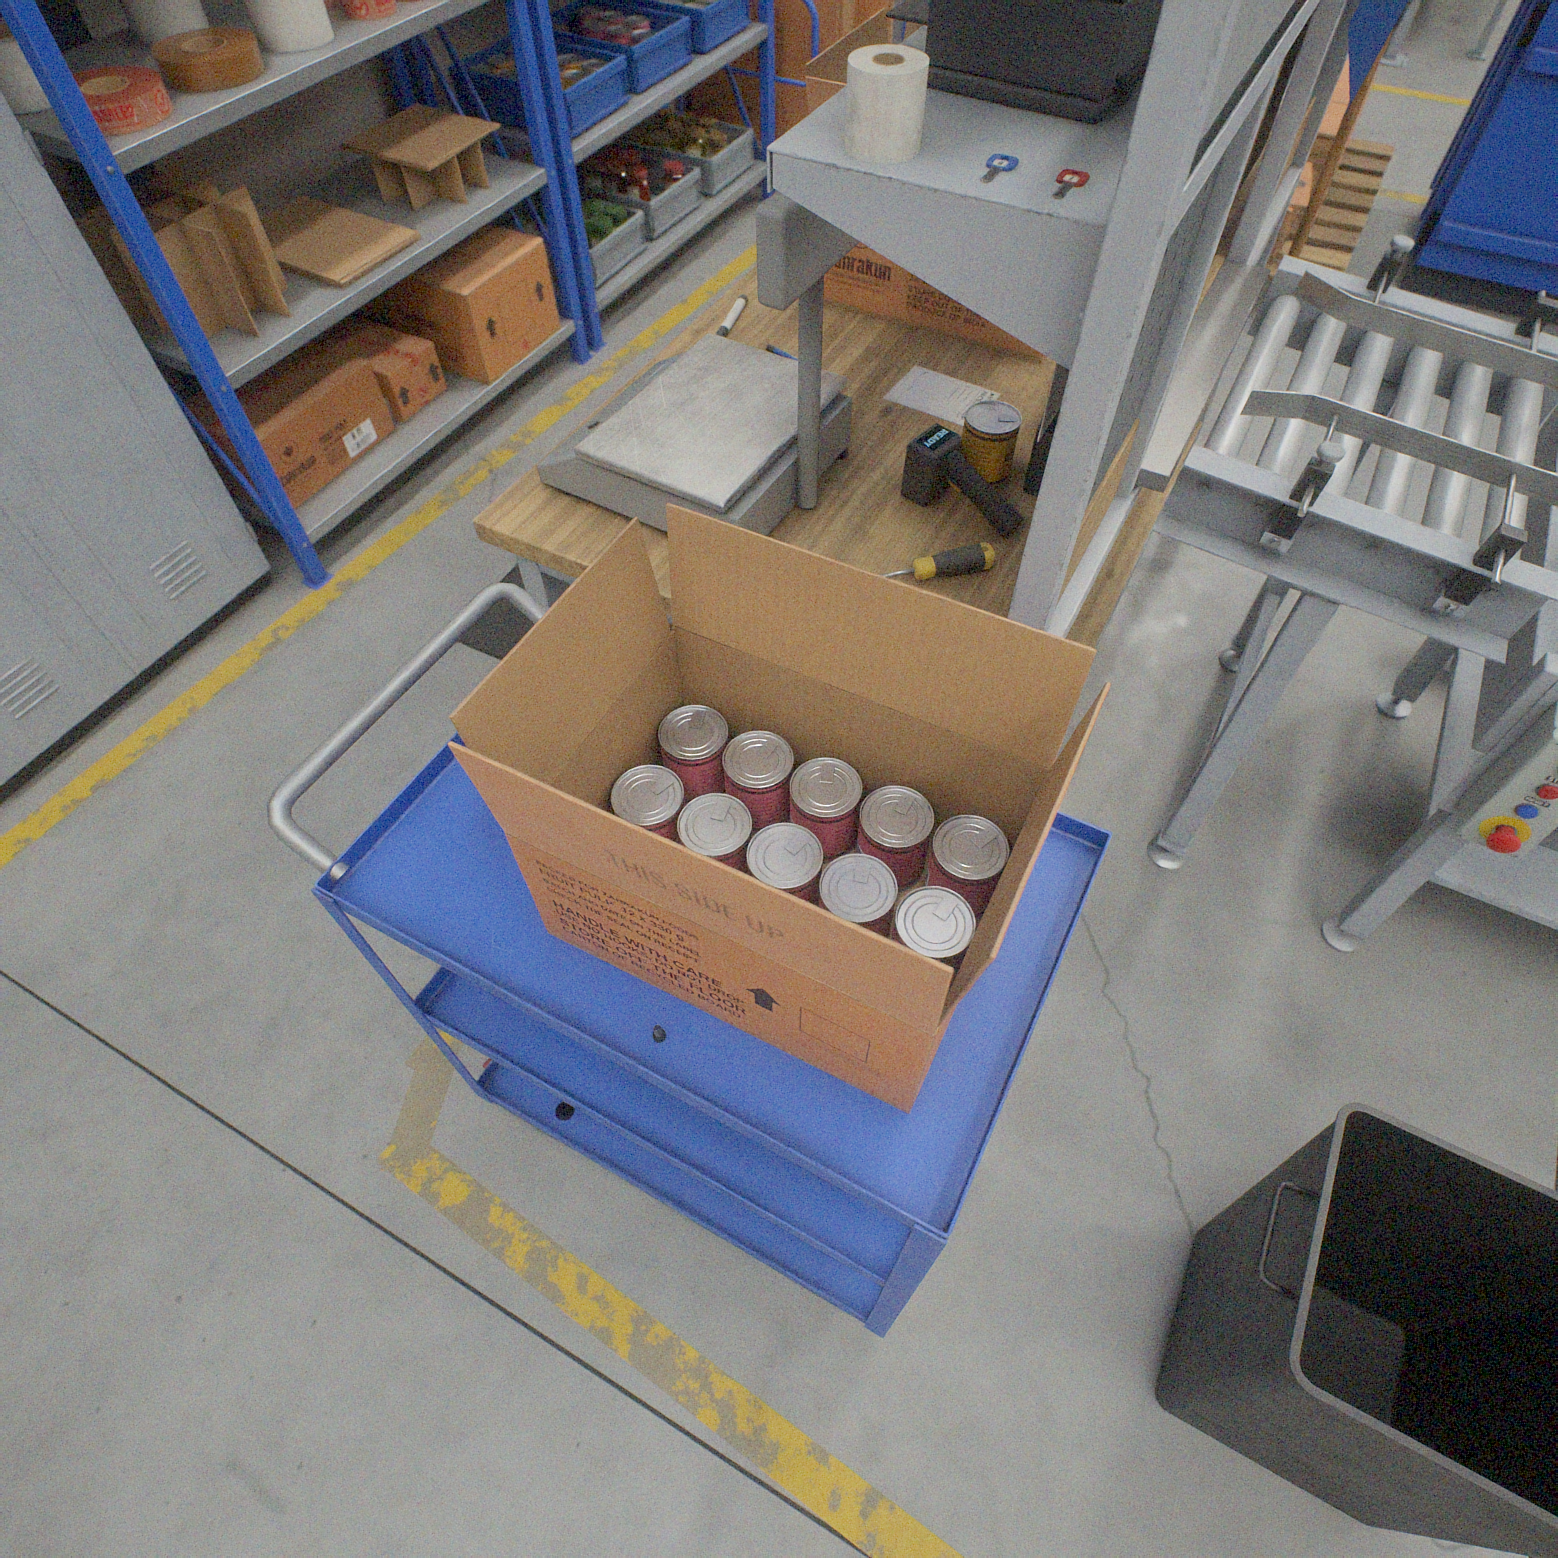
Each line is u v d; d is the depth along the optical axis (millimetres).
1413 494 2667
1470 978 1830
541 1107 1540
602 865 792
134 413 1974
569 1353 1480
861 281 1576
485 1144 1659
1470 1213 1186
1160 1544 1341
